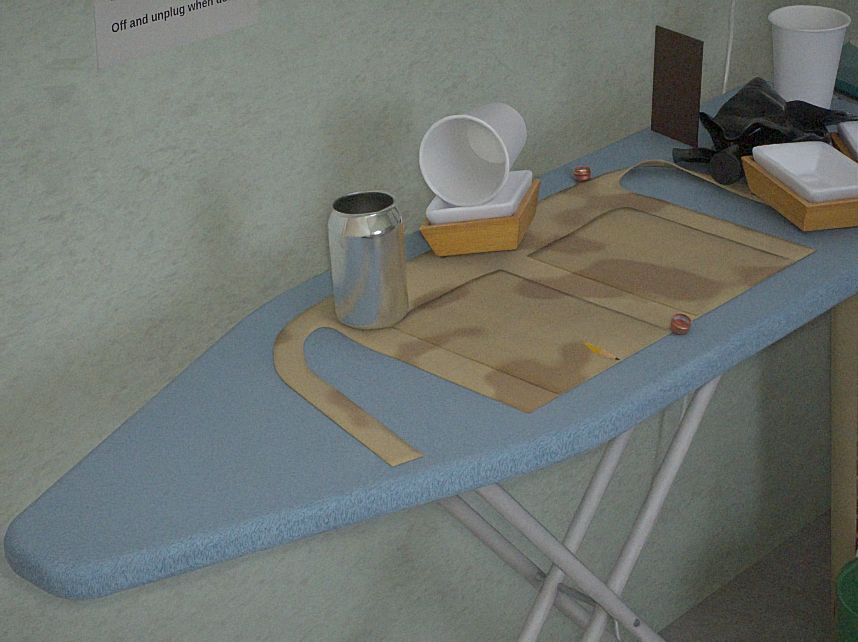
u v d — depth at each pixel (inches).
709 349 71.69
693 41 86.71
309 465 64.62
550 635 108.97
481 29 89.67
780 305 74.70
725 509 119.29
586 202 83.07
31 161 73.10
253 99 80.48
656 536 114.24
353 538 93.67
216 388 69.19
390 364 70.69
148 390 80.93
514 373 69.78
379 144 86.88
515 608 105.62
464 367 70.35
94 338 77.94
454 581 100.76
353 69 84.28
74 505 62.54
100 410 79.30
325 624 94.02
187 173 79.00
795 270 77.35
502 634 105.43
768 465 121.64
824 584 121.92
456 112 90.08
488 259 78.23
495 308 73.68
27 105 72.21
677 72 88.00
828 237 80.04
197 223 80.21
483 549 101.82
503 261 78.08
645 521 83.22
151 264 79.01
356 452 65.33
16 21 70.77
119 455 65.22
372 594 96.03
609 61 97.49
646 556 114.07
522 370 69.84
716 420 115.39
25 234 73.89
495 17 90.14
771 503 123.37
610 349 71.05
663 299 74.88
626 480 110.05
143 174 77.31
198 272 81.06
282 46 80.81
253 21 79.14
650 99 101.01
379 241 70.94
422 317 73.53
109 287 77.73
